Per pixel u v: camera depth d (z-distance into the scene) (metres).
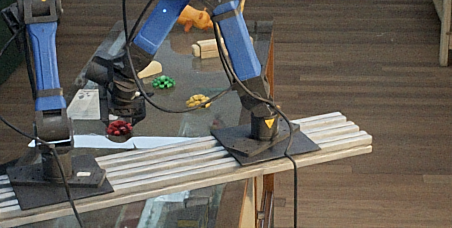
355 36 5.904
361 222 3.675
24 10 1.865
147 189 1.918
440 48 5.358
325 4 6.611
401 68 5.326
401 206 3.788
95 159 2.001
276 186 3.988
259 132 2.038
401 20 6.206
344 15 6.344
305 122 2.183
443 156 4.219
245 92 2.000
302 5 6.603
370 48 5.675
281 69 5.362
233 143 2.035
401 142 4.374
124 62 2.006
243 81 1.984
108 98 2.127
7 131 4.623
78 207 1.863
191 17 2.965
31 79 1.917
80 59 5.627
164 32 1.977
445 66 5.341
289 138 2.076
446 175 4.039
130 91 2.034
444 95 4.919
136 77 1.934
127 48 1.979
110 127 2.243
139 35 1.981
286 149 1.977
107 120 2.149
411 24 6.116
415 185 3.959
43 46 1.869
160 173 1.941
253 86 1.992
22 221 1.826
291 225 3.668
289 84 5.132
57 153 1.868
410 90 5.000
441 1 5.850
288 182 4.019
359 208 3.783
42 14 1.884
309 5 6.597
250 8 6.565
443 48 5.296
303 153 2.010
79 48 5.828
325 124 2.178
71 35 6.089
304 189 3.954
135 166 1.979
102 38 6.007
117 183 1.905
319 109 4.782
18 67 5.525
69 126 1.877
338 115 2.213
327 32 5.996
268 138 2.038
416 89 5.011
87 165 1.973
